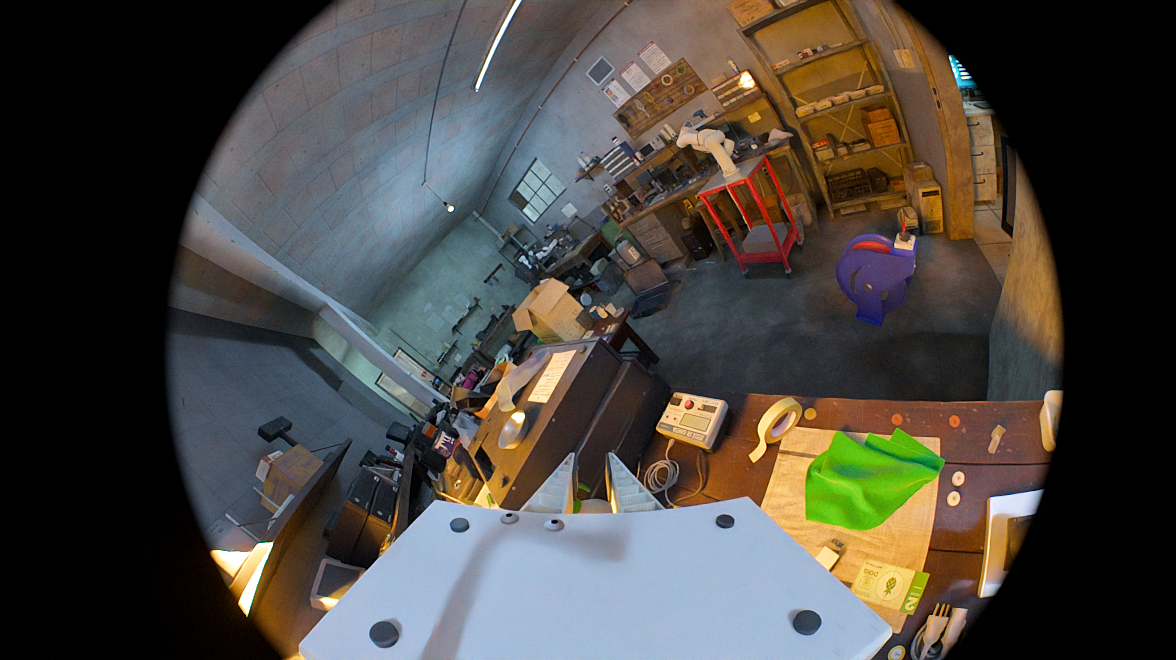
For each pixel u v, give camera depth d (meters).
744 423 0.530
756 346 1.606
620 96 1.991
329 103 0.452
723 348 1.805
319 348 1.888
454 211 3.822
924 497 0.188
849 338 1.136
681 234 2.708
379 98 0.732
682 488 0.529
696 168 2.203
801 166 1.701
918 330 0.812
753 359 1.563
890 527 0.207
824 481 0.337
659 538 0.063
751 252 1.879
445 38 0.671
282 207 0.629
